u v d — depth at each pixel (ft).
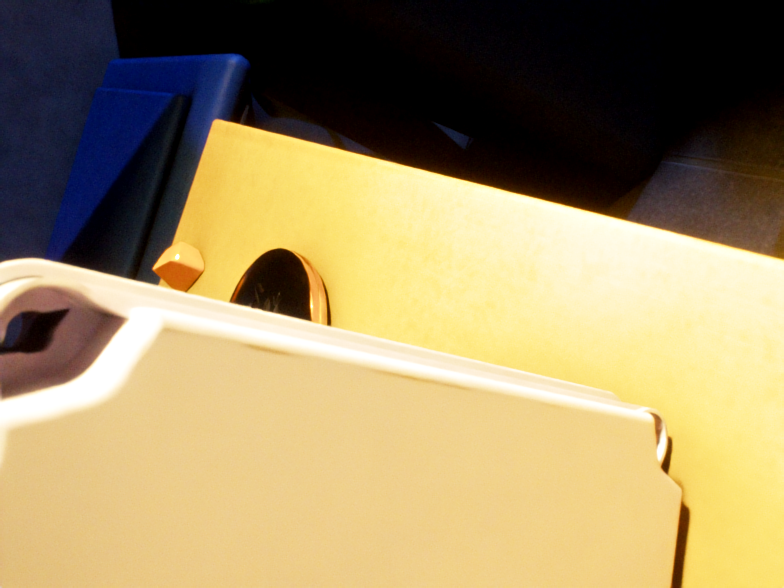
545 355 0.661
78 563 0.264
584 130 2.921
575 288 0.651
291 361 0.318
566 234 0.673
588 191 3.573
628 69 2.941
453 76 2.474
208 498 0.294
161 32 3.212
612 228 0.634
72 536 0.263
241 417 0.303
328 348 0.332
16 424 0.251
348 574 0.337
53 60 3.011
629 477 0.473
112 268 2.194
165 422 0.283
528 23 2.551
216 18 2.711
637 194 3.346
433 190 0.842
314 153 1.086
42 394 0.272
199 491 0.292
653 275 0.592
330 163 1.042
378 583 0.348
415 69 2.415
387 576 0.351
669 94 3.152
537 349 0.670
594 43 2.777
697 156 3.148
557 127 2.849
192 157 1.977
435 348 0.780
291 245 1.079
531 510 0.414
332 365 0.331
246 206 1.233
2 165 3.020
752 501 0.494
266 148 1.221
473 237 0.771
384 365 0.350
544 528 0.421
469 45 2.434
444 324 0.777
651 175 3.309
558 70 2.714
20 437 0.252
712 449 0.523
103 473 0.269
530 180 3.899
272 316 0.381
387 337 0.849
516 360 0.687
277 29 2.454
